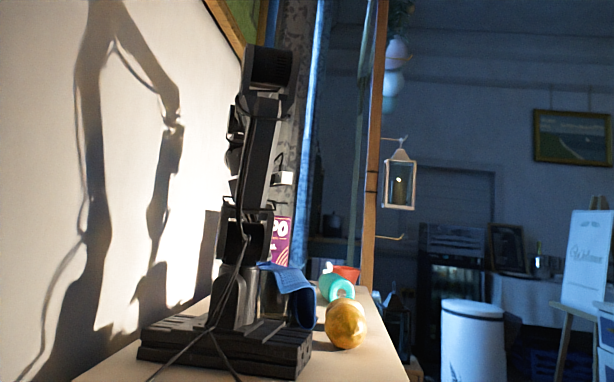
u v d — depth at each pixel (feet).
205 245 4.538
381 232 16.945
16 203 1.870
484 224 17.439
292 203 6.806
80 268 2.364
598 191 16.890
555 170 17.088
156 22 3.001
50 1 1.973
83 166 2.299
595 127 17.237
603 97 17.510
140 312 3.146
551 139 17.223
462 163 17.229
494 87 17.768
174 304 3.802
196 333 2.373
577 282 10.139
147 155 3.016
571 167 17.084
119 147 2.638
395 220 17.002
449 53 18.051
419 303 15.738
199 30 3.848
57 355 2.259
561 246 16.595
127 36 2.633
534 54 17.816
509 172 17.144
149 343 2.457
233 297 2.419
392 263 16.727
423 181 17.747
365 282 5.932
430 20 16.978
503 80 17.803
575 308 10.010
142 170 2.961
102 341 2.672
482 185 17.621
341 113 17.854
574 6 15.234
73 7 2.127
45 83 1.974
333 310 2.938
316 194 12.741
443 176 17.748
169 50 3.244
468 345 9.229
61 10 2.046
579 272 10.151
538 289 14.015
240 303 2.446
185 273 4.004
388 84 11.302
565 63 17.816
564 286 10.544
